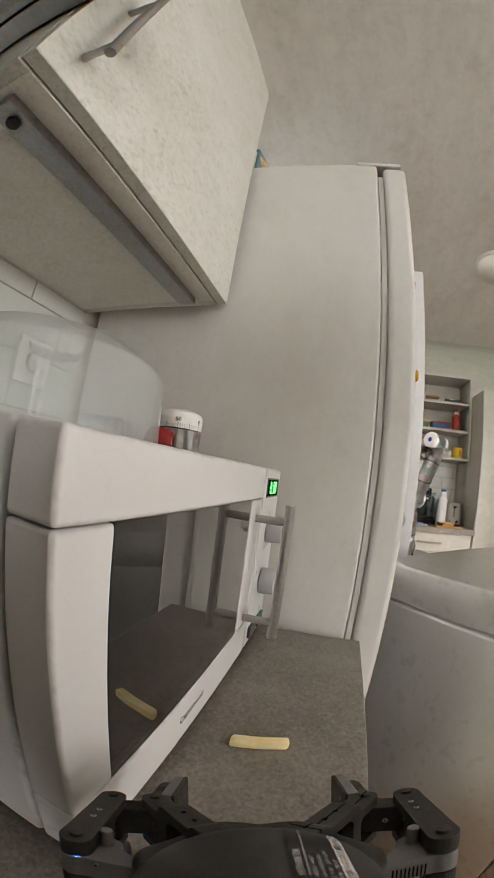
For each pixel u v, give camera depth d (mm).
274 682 367
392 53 681
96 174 297
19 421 118
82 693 119
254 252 651
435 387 3048
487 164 1056
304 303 613
